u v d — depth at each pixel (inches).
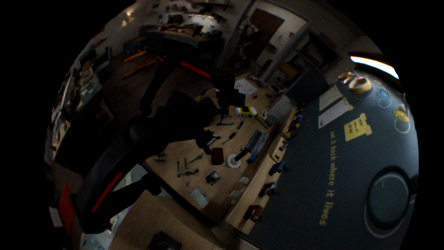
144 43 53.21
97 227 4.11
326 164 8.00
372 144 3.79
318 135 11.70
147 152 6.65
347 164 5.73
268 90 40.44
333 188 5.99
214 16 32.49
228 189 23.75
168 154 21.30
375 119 3.63
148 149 6.50
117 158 5.14
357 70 6.49
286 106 28.37
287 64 34.34
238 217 11.03
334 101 11.60
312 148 11.45
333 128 9.43
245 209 11.51
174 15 28.09
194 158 23.02
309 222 6.10
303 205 7.69
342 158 6.50
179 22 39.86
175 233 8.57
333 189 5.94
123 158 5.36
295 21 42.76
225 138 26.78
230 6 24.47
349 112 7.51
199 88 72.78
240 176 25.48
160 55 70.18
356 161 4.97
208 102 9.82
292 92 24.13
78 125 16.48
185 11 30.07
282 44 82.01
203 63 11.89
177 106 7.03
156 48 60.45
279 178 13.97
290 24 50.49
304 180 9.55
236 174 25.28
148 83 59.32
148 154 6.91
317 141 11.24
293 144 16.83
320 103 16.11
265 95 37.87
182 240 8.59
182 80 69.97
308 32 14.47
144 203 8.29
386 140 2.39
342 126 8.03
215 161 22.27
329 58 29.52
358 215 3.11
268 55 105.32
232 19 36.24
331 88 14.48
